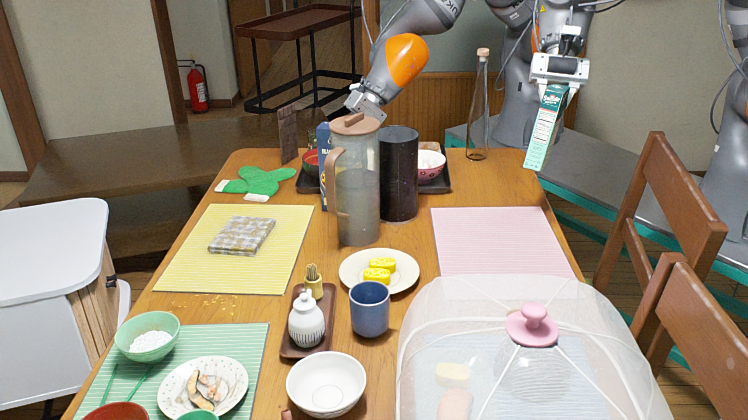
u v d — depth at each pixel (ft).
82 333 4.678
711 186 4.953
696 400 5.678
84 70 9.391
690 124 9.306
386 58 5.309
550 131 3.946
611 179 5.929
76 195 6.747
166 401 2.777
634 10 8.526
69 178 7.105
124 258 8.148
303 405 2.615
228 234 4.095
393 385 2.904
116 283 5.765
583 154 6.491
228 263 3.877
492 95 9.124
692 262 3.279
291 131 5.230
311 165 4.682
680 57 8.814
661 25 8.607
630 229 4.512
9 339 4.405
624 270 7.604
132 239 7.573
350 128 3.659
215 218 4.417
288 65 16.924
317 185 4.846
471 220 4.296
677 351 5.327
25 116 9.688
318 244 4.076
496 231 4.151
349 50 18.316
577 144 6.742
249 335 3.243
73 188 6.859
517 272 3.707
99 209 5.426
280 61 17.343
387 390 2.876
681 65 8.870
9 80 9.399
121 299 5.789
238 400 2.752
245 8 14.265
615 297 7.115
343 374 2.895
